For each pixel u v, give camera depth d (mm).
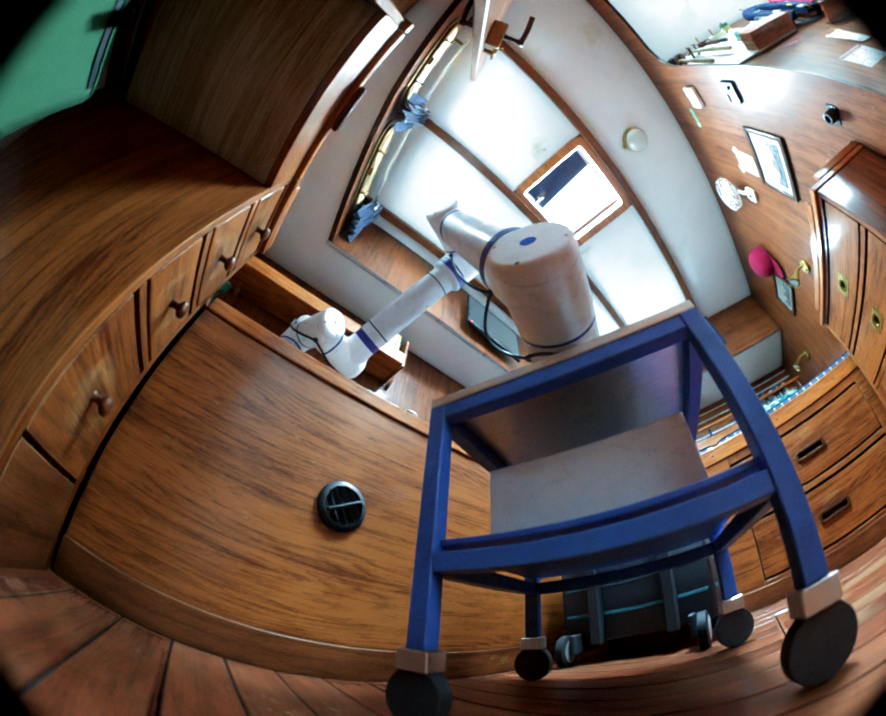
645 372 391
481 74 1082
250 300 1216
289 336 941
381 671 360
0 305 78
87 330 165
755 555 515
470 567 278
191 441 379
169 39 189
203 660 192
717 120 768
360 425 631
